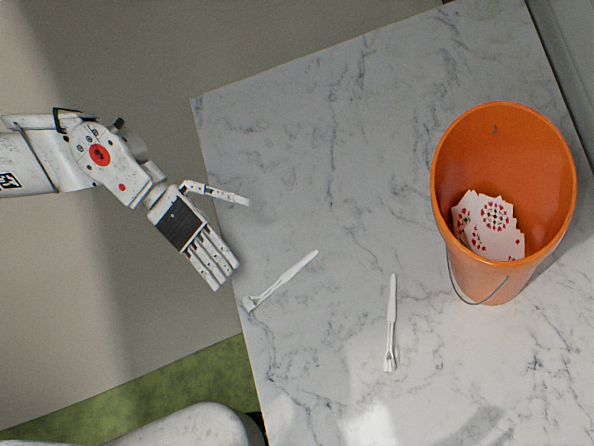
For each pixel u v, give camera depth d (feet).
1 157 2.859
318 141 3.861
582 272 3.689
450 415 3.462
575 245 3.731
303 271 3.650
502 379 3.519
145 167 3.047
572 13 3.722
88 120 3.092
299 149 3.844
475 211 3.449
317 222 3.728
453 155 3.049
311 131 3.876
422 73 3.997
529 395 3.500
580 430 3.459
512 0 4.151
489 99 3.962
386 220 3.743
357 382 3.496
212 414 4.557
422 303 3.620
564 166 2.920
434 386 3.500
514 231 3.588
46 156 2.938
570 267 3.696
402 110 3.928
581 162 3.867
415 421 3.449
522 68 4.023
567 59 4.001
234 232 3.700
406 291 3.636
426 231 3.731
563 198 2.976
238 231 3.702
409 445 3.416
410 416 3.456
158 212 3.180
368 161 3.835
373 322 3.584
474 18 4.109
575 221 3.769
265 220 3.723
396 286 3.642
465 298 3.634
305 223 3.725
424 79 3.987
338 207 3.755
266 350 3.529
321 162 3.826
